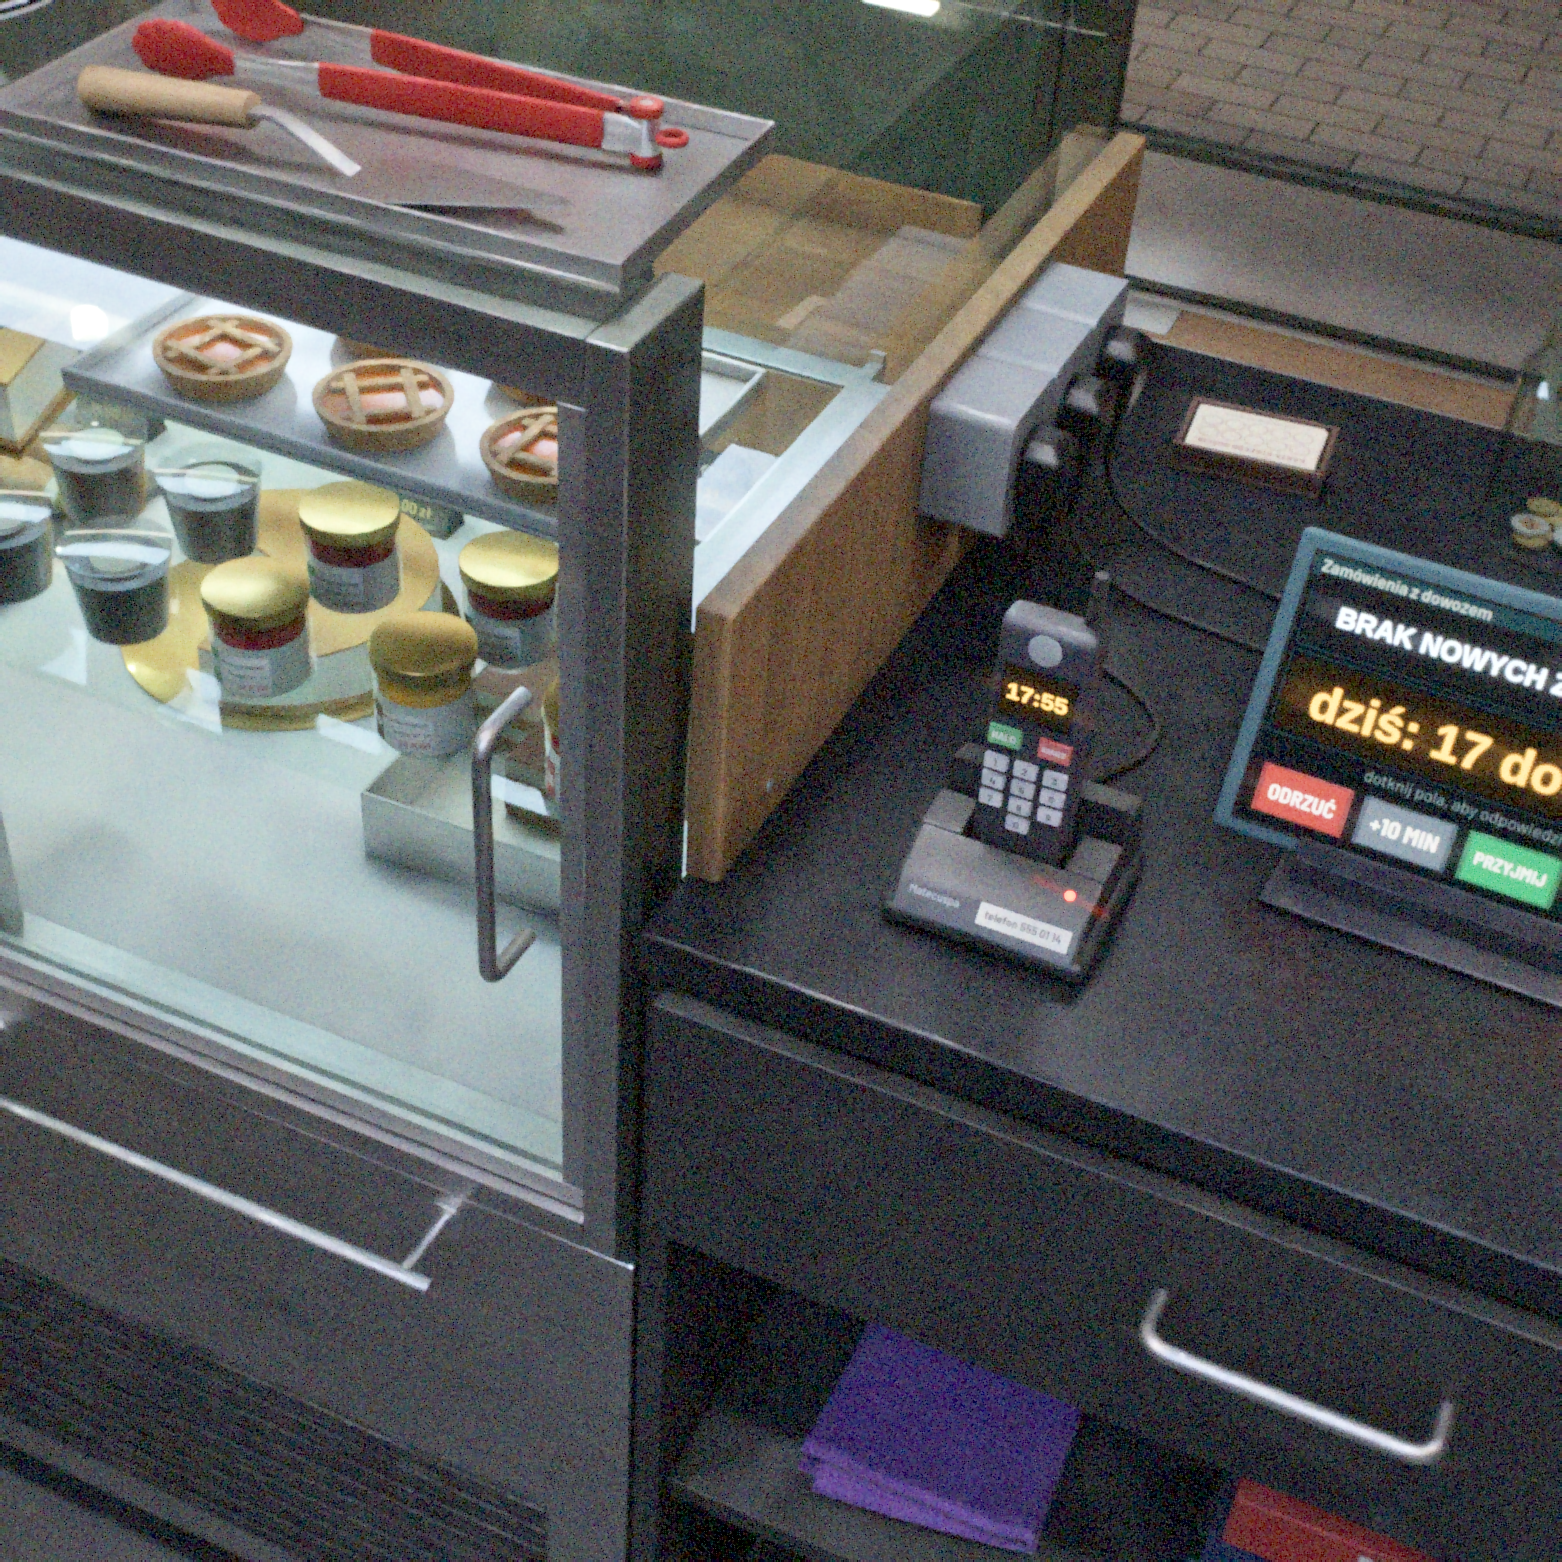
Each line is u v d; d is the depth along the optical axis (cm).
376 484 121.1
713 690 110.6
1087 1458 149.9
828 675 124.6
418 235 100.6
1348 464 154.7
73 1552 188.4
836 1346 155.7
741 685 111.8
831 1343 155.9
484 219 102.3
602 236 101.6
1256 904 119.3
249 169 102.4
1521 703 114.0
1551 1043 112.5
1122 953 115.9
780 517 114.6
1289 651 118.1
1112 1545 145.0
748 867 119.5
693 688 111.2
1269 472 150.8
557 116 106.8
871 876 119.4
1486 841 115.7
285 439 122.1
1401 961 116.5
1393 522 149.3
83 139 105.1
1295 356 359.7
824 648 122.5
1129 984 114.1
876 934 116.0
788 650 116.9
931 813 117.1
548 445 122.3
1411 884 117.2
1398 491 152.3
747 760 116.3
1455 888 116.8
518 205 101.4
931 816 116.9
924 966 114.3
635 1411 142.1
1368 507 150.5
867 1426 149.5
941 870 115.3
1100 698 132.6
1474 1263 103.3
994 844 116.0
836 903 117.7
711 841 116.6
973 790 118.8
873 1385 151.9
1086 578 142.3
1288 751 119.0
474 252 99.9
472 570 137.3
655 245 100.2
